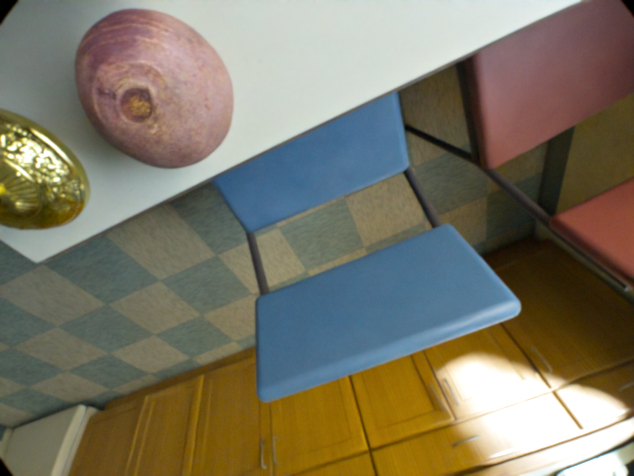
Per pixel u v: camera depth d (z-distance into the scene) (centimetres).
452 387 113.8
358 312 43.0
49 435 169.0
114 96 14.5
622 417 90.7
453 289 40.1
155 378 180.9
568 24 48.1
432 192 125.0
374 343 38.7
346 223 127.6
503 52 49.3
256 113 23.9
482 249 155.4
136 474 139.1
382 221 130.5
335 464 111.0
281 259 134.5
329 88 23.7
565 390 99.8
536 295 126.0
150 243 116.6
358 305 43.8
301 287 50.5
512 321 121.9
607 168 98.8
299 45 21.4
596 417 91.9
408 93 96.7
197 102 15.8
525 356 113.2
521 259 139.6
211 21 19.7
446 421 107.0
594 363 101.7
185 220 112.7
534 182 131.5
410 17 21.5
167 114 15.3
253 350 174.2
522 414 99.9
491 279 39.2
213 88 16.4
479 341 122.3
